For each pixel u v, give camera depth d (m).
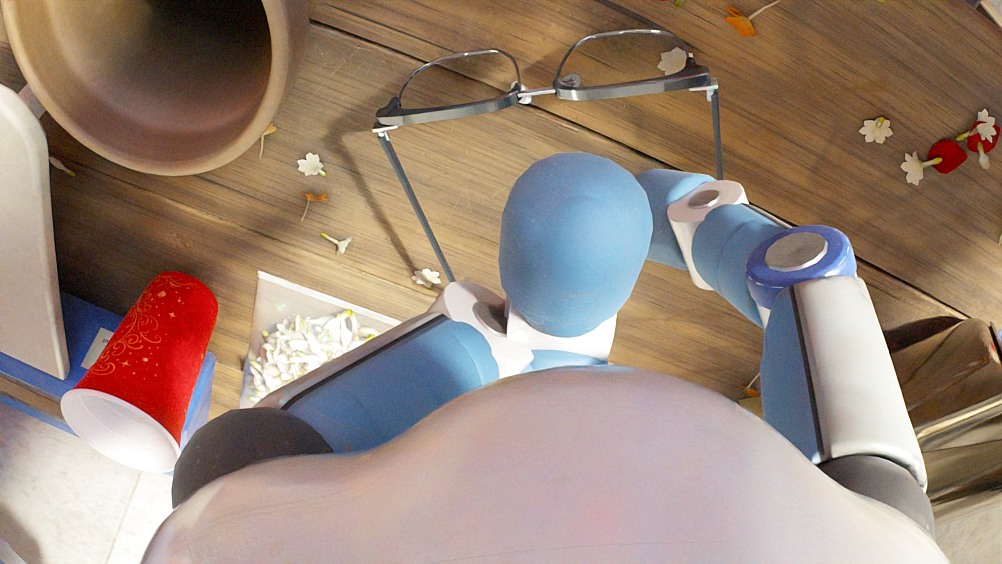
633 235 0.098
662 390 0.053
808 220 0.361
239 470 0.062
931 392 0.349
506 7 0.300
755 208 0.136
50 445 0.552
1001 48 0.273
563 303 0.103
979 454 0.327
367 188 0.382
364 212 0.394
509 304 0.114
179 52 0.277
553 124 0.341
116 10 0.255
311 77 0.336
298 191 0.388
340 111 0.348
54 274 0.359
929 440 0.338
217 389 0.540
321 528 0.052
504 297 0.429
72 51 0.241
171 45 0.276
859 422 0.079
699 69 0.271
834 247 0.110
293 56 0.220
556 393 0.053
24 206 0.312
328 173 0.377
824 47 0.292
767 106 0.318
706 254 0.135
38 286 0.356
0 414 0.545
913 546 0.056
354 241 0.410
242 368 0.515
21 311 0.376
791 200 0.354
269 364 0.463
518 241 0.099
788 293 0.106
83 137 0.245
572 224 0.095
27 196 0.307
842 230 0.362
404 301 0.441
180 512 0.060
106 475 0.561
